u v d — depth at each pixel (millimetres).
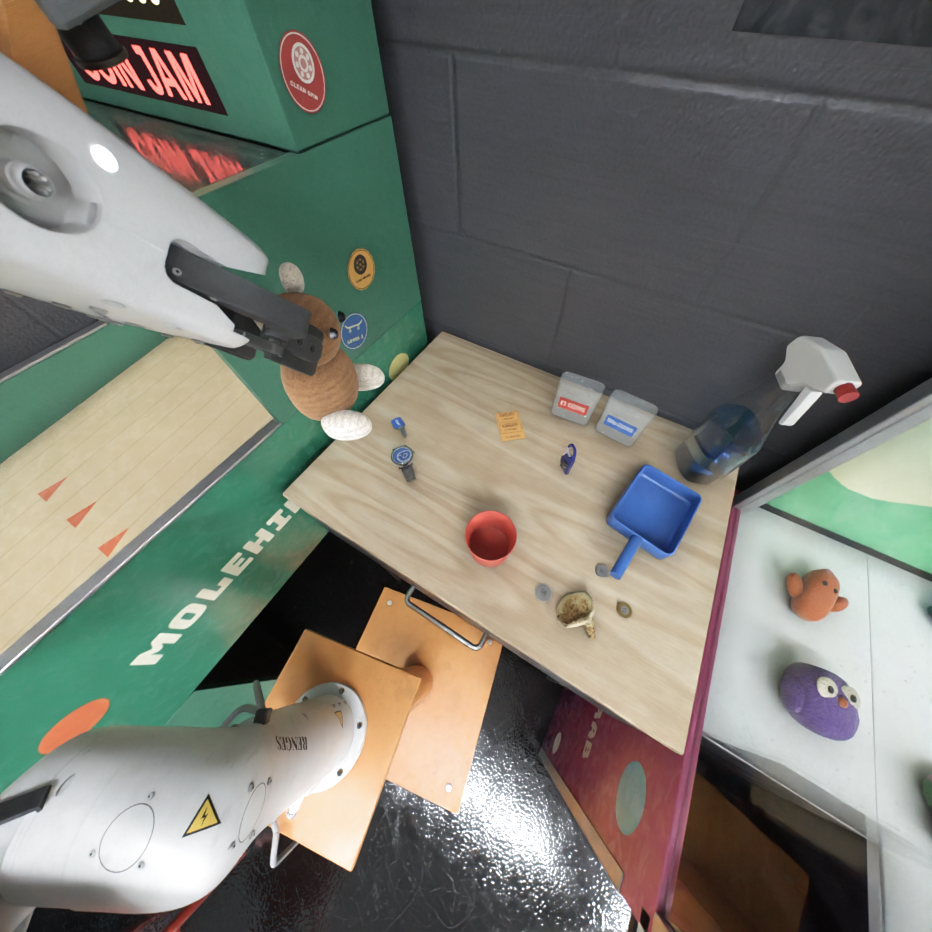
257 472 561
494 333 776
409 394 730
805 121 339
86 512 598
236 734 269
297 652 533
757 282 457
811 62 313
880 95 308
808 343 405
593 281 569
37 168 85
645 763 545
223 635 663
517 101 442
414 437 669
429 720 1128
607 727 727
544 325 688
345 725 448
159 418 690
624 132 413
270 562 691
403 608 1312
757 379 553
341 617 1306
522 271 622
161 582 496
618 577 495
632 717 433
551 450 653
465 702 1154
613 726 704
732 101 353
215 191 353
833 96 320
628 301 565
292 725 345
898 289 394
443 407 711
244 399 703
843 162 346
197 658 629
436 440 665
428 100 493
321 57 383
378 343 685
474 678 1190
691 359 584
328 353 241
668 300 531
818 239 397
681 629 487
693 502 579
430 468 631
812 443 587
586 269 560
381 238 573
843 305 430
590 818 621
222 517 540
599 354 673
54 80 100
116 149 92
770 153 366
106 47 111
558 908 920
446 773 1057
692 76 354
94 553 563
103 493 615
